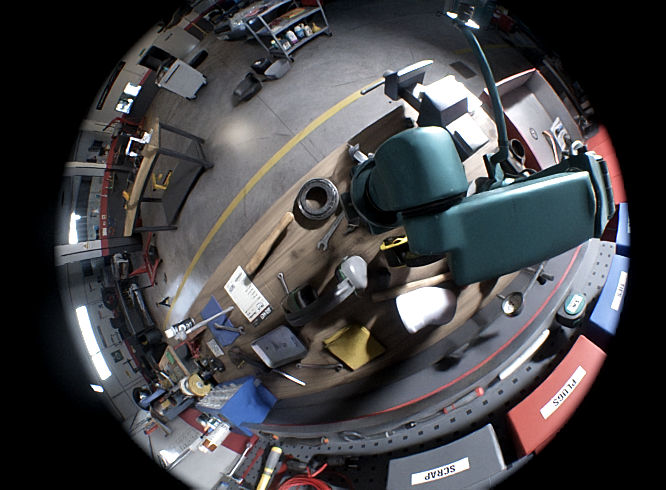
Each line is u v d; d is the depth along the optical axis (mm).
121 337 1989
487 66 140
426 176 69
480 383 182
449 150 67
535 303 267
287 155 1445
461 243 75
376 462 161
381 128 444
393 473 73
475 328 384
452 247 76
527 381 122
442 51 976
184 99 1807
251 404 508
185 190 1573
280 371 590
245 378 633
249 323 599
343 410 431
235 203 1600
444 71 1040
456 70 1001
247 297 585
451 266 86
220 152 1609
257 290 571
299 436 282
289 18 772
